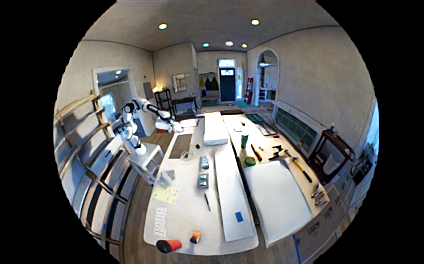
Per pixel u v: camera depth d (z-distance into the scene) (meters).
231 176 0.682
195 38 2.205
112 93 3.294
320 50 0.556
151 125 2.884
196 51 3.776
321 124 1.197
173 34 1.583
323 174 0.813
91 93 0.498
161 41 1.772
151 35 1.199
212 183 0.658
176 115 3.646
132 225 0.509
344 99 0.473
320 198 0.287
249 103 4.957
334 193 0.470
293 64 1.574
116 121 3.484
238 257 0.346
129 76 1.603
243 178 1.244
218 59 4.181
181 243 0.249
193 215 0.438
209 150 0.985
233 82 4.979
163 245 0.151
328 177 0.724
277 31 1.239
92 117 0.629
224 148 0.997
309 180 0.461
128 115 0.694
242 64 4.384
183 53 2.632
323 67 0.726
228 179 0.661
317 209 0.231
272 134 1.093
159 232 0.281
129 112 0.635
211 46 3.250
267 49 2.342
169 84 3.219
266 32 1.501
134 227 0.497
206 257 0.370
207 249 0.230
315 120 1.368
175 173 0.739
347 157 0.353
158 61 2.612
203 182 0.647
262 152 0.868
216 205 0.503
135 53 1.473
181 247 0.222
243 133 0.876
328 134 0.862
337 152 0.730
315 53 0.736
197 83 4.286
